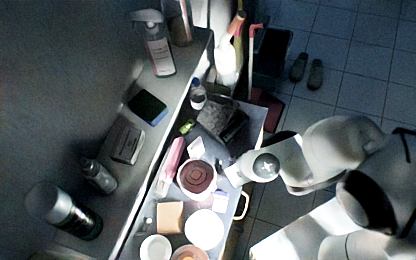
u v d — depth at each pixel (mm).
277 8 2903
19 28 592
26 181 709
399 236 590
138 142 911
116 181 896
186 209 1293
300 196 2174
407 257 628
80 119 828
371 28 2720
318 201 2150
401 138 619
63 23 689
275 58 2667
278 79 2583
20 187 697
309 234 1208
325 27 2766
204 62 1642
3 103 602
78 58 761
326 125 704
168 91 1014
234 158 1184
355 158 649
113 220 855
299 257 1178
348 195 588
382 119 2361
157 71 1003
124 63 951
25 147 680
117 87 950
